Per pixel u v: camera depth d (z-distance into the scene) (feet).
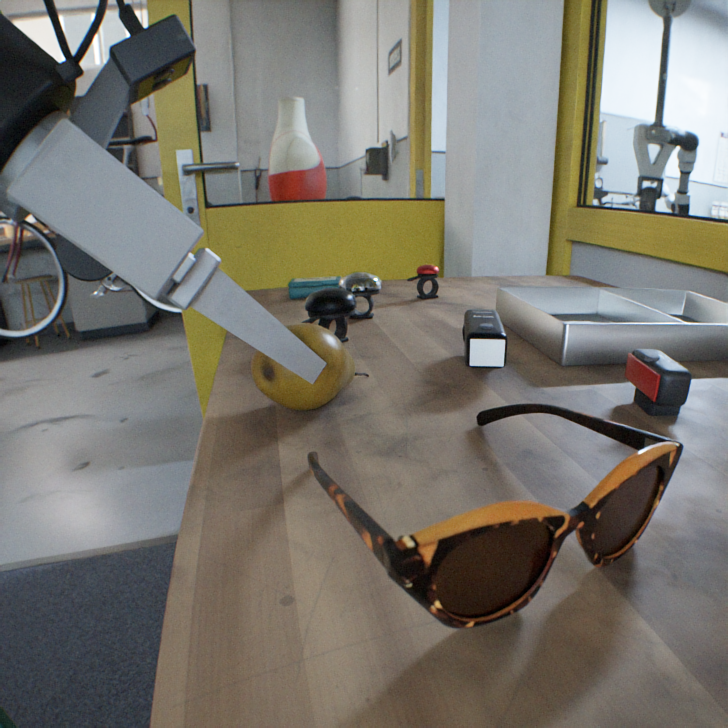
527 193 3.807
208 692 0.480
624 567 0.689
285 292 2.535
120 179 0.614
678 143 7.705
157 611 3.858
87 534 4.686
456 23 3.390
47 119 0.605
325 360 1.042
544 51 3.299
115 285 11.345
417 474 0.901
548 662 0.542
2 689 2.950
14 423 7.086
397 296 2.419
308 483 0.862
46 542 4.506
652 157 11.270
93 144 0.574
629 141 10.862
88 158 0.577
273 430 1.046
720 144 11.780
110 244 0.638
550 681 0.519
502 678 0.522
